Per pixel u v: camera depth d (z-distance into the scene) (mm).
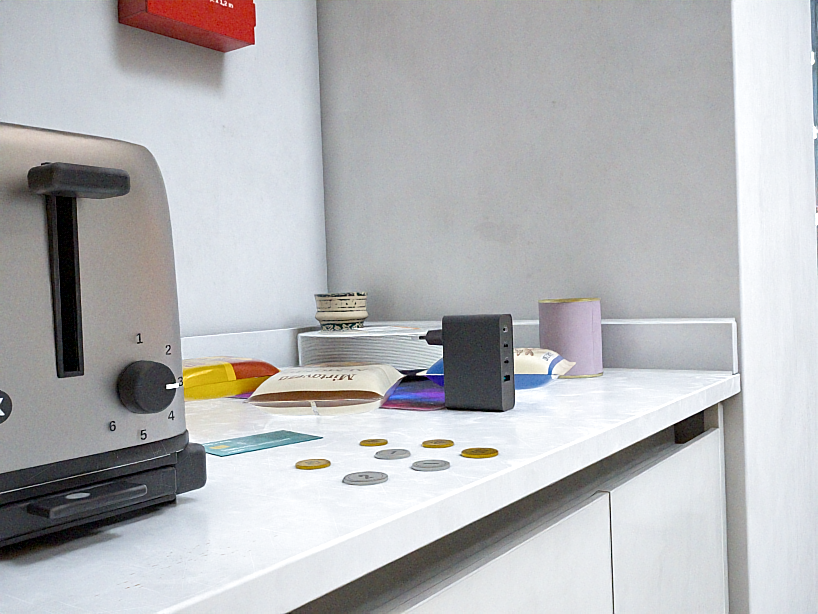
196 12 1009
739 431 928
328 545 350
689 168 950
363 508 405
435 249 1165
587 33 1018
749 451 933
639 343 975
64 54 929
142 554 345
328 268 1286
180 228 1057
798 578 1148
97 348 376
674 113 958
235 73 1140
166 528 383
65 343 372
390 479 465
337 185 1269
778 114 1097
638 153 985
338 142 1264
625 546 683
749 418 936
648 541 728
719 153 930
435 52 1152
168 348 412
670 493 780
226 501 429
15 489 342
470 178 1126
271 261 1190
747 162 951
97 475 376
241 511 408
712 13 928
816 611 1256
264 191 1181
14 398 343
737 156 919
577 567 604
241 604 309
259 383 871
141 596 296
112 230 386
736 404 929
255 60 1171
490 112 1103
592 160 1020
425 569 532
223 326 1113
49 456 355
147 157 414
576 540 604
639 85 981
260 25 1181
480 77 1111
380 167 1218
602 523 644
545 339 955
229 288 1123
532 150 1069
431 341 730
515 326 1073
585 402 741
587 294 1031
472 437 587
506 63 1086
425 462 498
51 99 915
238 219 1139
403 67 1186
